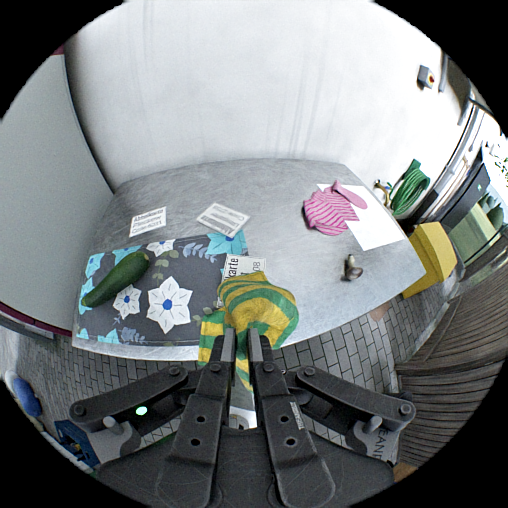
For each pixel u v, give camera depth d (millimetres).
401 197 740
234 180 441
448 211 1436
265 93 342
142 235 320
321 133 488
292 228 344
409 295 980
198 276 272
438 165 557
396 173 682
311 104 379
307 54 203
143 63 152
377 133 458
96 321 198
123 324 208
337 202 404
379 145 517
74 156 228
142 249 297
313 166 533
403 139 453
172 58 175
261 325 225
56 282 191
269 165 507
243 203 383
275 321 161
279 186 433
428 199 880
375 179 728
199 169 481
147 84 223
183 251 300
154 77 212
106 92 174
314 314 241
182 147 461
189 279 268
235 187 421
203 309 240
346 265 295
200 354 197
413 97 209
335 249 317
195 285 262
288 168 503
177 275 271
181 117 365
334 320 234
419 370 459
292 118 431
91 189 347
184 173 468
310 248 316
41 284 138
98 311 211
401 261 305
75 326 178
